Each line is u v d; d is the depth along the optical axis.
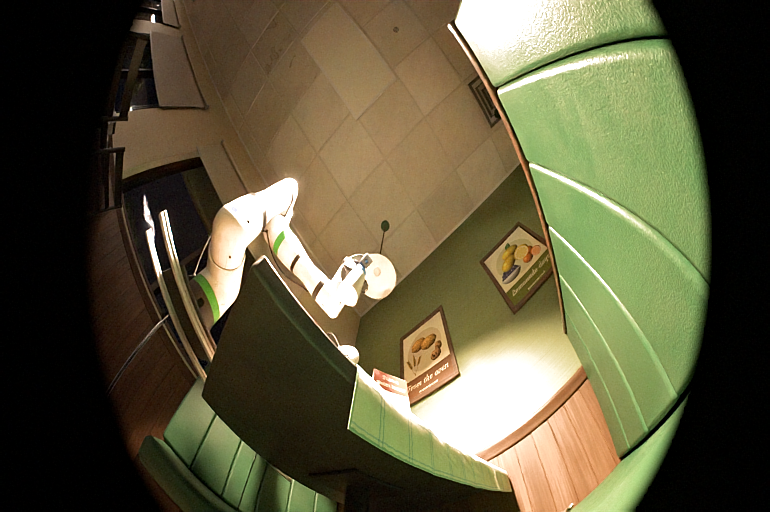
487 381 0.900
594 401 0.386
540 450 0.458
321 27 1.660
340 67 1.831
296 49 1.758
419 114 2.040
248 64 1.734
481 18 0.258
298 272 0.818
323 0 1.572
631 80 0.057
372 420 0.219
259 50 1.695
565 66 0.153
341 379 0.241
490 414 0.758
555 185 0.353
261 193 0.579
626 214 0.144
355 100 1.950
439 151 2.155
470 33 0.332
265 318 0.215
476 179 2.236
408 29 1.740
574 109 0.179
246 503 0.378
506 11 0.188
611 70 0.079
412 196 2.305
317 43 1.723
